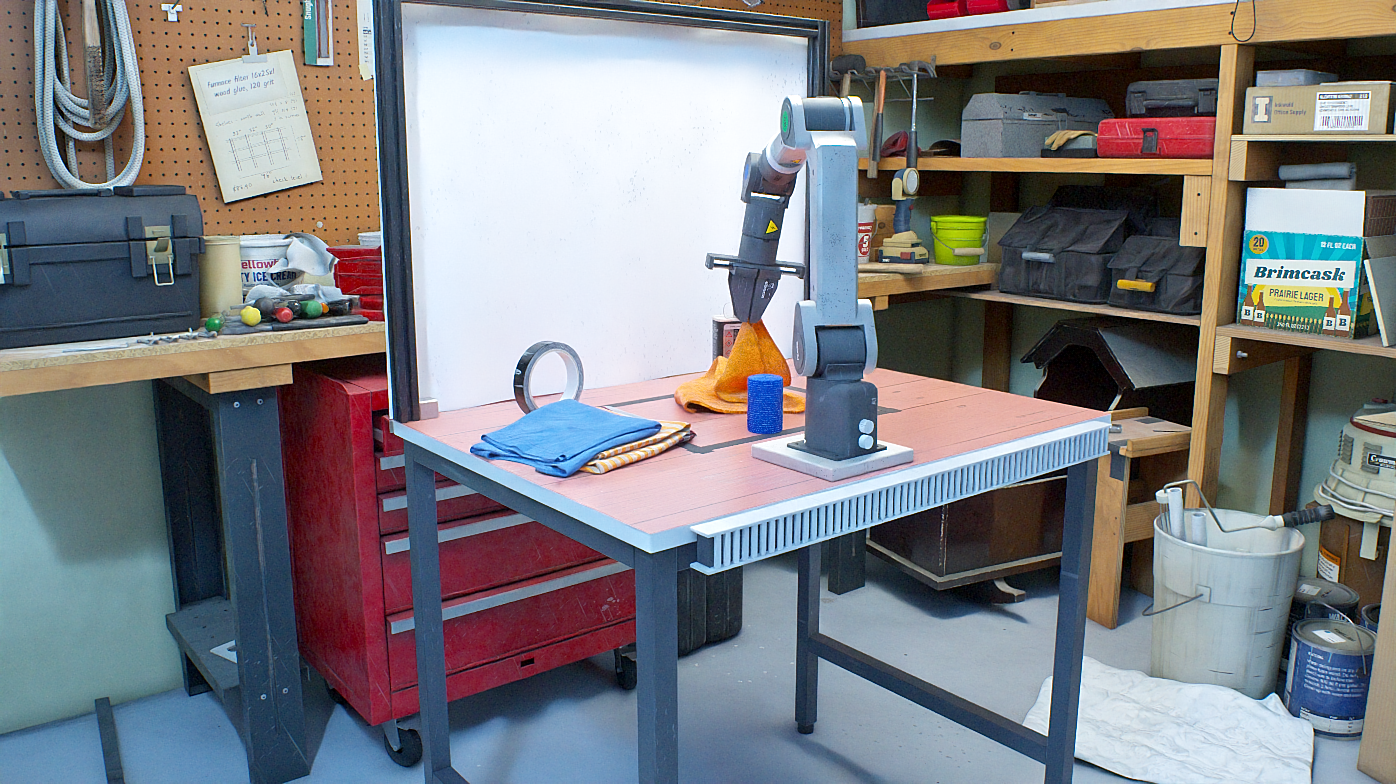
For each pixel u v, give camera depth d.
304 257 2.157
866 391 1.329
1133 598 2.884
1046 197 3.531
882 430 1.531
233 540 1.901
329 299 2.101
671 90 1.822
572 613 2.257
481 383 1.686
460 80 1.591
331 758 2.114
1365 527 2.442
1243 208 2.602
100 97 1.974
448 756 1.690
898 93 3.535
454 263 1.627
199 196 2.246
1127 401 2.899
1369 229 2.311
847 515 1.247
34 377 1.638
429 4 1.529
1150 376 2.851
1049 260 2.867
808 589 2.145
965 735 2.201
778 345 2.065
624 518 1.158
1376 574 2.471
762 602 2.878
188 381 2.011
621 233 1.802
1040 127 3.012
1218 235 2.485
